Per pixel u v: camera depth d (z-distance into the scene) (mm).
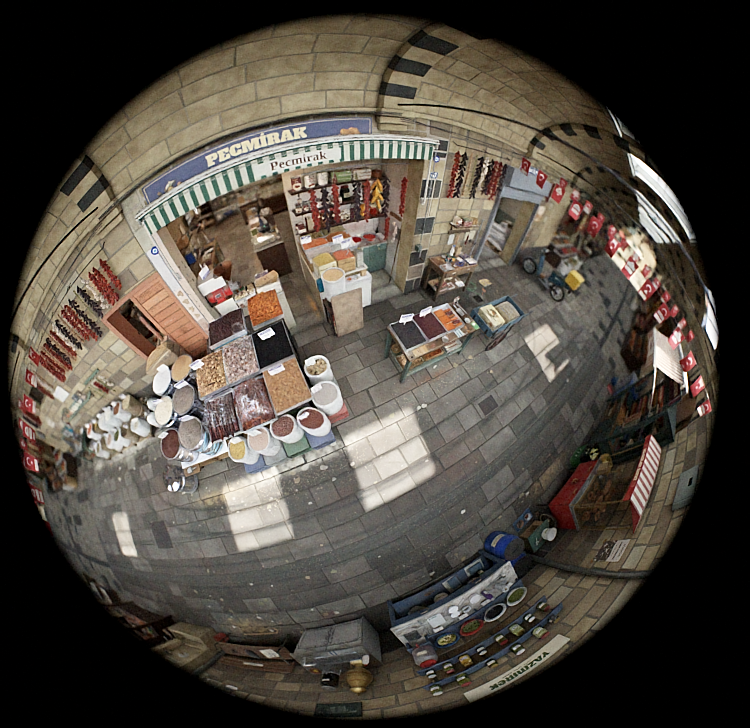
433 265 3758
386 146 1616
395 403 3305
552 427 3007
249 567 2048
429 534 2396
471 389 3396
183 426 2067
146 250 1364
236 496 2591
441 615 1227
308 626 1570
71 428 1630
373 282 4511
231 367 2458
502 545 1850
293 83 653
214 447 2325
